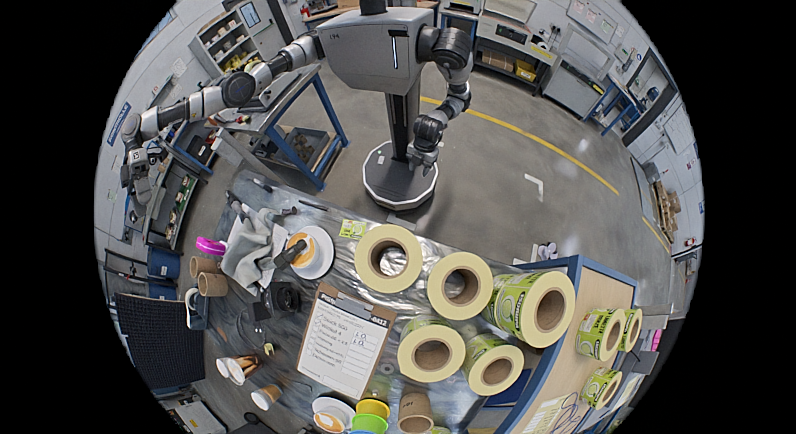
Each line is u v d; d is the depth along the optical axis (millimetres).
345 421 279
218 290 414
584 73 1024
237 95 270
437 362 323
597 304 276
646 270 861
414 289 450
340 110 1817
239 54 1507
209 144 1709
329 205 535
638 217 1146
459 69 386
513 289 293
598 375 158
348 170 1553
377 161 1256
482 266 358
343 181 1523
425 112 1722
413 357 308
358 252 384
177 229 1297
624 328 161
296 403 328
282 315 377
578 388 184
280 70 353
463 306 336
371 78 465
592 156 1493
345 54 388
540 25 1067
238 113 790
